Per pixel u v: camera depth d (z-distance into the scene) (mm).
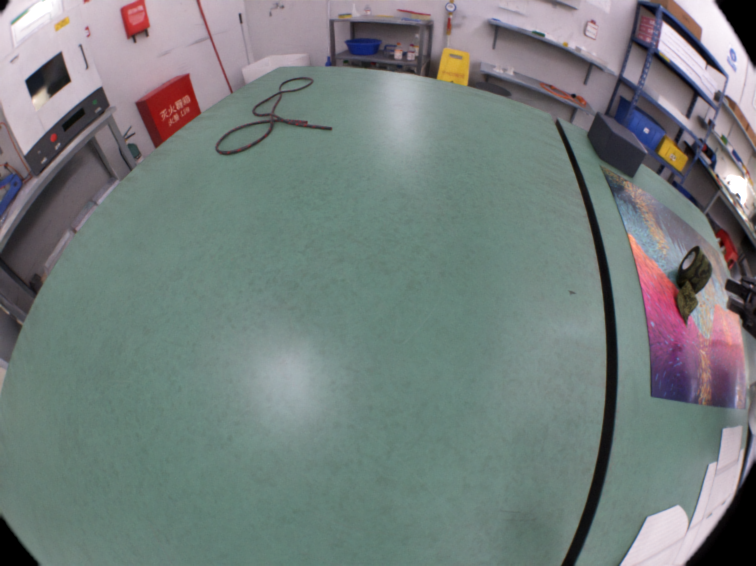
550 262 257
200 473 148
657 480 92
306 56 2133
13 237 679
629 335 199
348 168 346
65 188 1062
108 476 123
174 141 442
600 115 393
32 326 199
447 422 177
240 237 282
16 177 541
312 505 143
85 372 181
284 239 279
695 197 1221
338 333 221
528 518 121
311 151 373
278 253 269
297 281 250
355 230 284
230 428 173
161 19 1152
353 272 255
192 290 244
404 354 210
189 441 163
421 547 120
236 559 107
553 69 1451
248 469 156
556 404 174
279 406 186
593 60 1025
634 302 221
